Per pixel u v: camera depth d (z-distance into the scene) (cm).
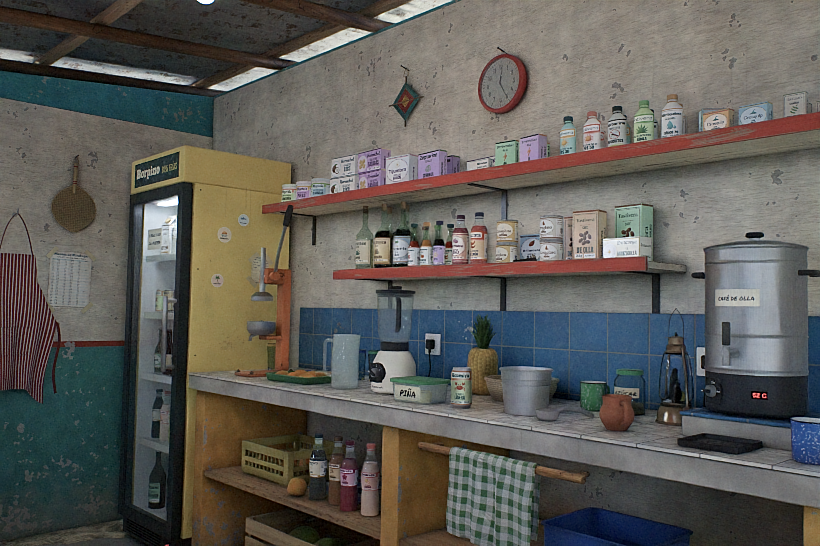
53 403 384.7
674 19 233.7
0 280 365.1
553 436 187.6
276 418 353.7
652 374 232.4
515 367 226.7
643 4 242.0
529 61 275.3
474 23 296.7
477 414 214.0
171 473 335.6
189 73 439.2
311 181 339.0
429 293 307.8
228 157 357.7
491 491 192.6
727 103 220.0
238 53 379.2
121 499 374.1
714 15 224.3
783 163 207.5
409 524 237.7
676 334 204.4
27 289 373.2
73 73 399.0
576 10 261.1
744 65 216.9
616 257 217.1
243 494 340.6
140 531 362.3
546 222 242.5
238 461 339.3
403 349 263.3
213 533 329.9
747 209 214.2
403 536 235.8
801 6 206.1
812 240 201.0
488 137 288.3
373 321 331.8
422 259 284.5
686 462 161.9
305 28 367.3
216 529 330.9
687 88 229.4
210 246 350.0
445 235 302.7
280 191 377.4
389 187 292.4
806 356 175.1
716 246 179.9
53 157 387.9
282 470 301.0
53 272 386.3
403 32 327.8
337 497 272.7
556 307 261.0
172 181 350.0
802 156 204.0
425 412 220.8
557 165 234.0
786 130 184.0
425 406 229.7
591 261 223.2
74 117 395.7
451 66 305.0
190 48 361.2
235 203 359.6
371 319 332.8
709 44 225.0
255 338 365.3
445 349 298.4
